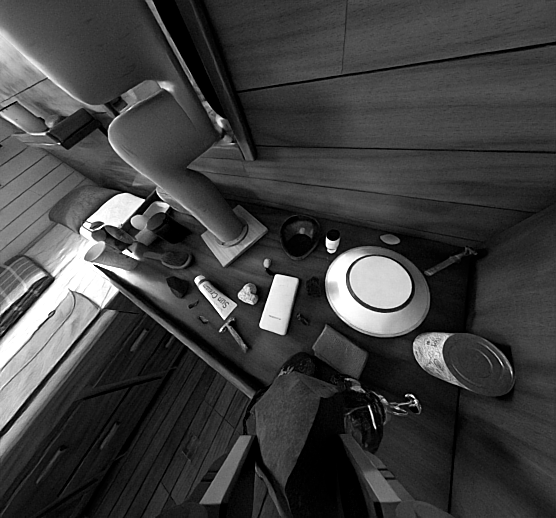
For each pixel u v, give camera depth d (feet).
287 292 1.234
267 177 1.387
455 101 0.594
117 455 3.424
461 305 0.982
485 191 0.795
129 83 0.697
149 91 1.103
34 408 2.084
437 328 0.962
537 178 0.676
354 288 1.028
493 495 0.575
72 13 0.510
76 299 2.651
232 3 0.623
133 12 0.573
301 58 0.671
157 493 3.112
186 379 3.916
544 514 0.460
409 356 0.937
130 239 1.984
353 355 0.969
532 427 0.541
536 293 0.662
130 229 2.257
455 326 0.946
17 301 2.810
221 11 0.654
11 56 1.465
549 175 0.654
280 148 1.084
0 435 1.951
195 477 3.086
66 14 0.506
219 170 1.600
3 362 2.471
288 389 0.228
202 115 0.856
